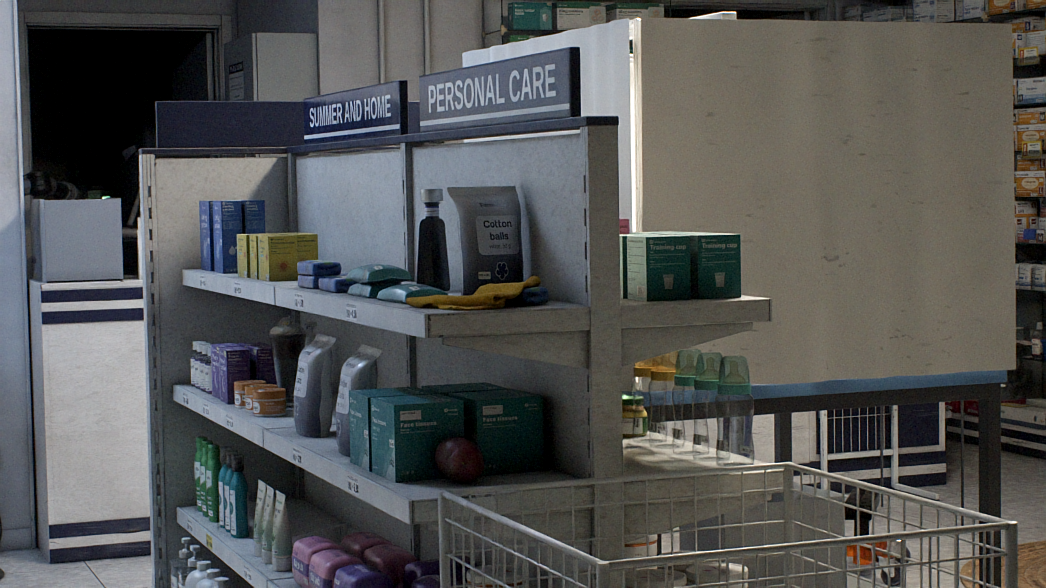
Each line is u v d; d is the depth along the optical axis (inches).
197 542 173.24
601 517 109.92
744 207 150.08
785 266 150.97
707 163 148.57
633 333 110.58
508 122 121.95
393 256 146.19
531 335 108.20
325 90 332.88
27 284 250.43
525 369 120.54
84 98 566.25
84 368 239.71
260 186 173.66
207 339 172.59
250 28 380.76
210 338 172.69
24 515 250.03
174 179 170.70
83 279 240.39
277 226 174.45
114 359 241.05
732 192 149.62
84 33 565.25
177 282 171.29
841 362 154.40
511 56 168.63
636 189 147.31
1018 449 318.38
